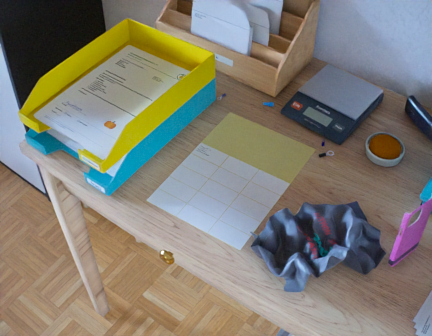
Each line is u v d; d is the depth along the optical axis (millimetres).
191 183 1126
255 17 1290
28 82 1702
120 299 1789
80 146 1187
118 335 1701
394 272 978
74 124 1137
